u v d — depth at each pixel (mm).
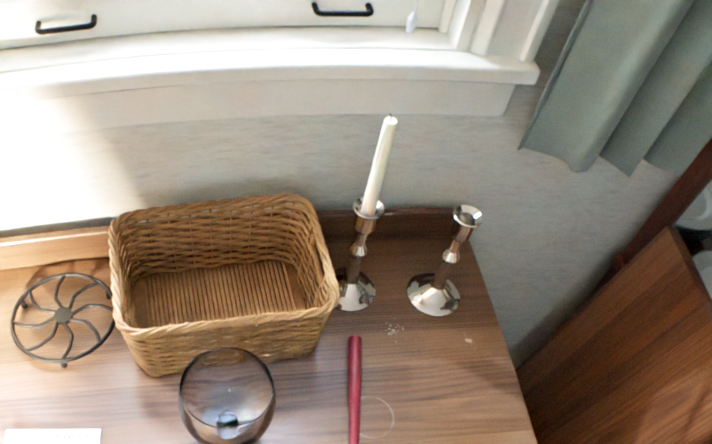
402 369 991
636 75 692
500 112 863
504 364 999
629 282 1124
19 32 742
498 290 1344
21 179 927
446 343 1013
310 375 984
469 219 887
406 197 1055
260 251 1044
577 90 759
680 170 862
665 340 1042
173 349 898
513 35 741
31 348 976
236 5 747
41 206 988
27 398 962
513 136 929
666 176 1018
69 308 1007
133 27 761
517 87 837
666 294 1032
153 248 1003
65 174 931
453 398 972
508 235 1167
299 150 939
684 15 636
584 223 1139
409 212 1039
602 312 1207
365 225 883
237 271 1055
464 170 999
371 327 1022
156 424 947
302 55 754
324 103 838
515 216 1115
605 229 1158
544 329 1519
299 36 773
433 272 1065
